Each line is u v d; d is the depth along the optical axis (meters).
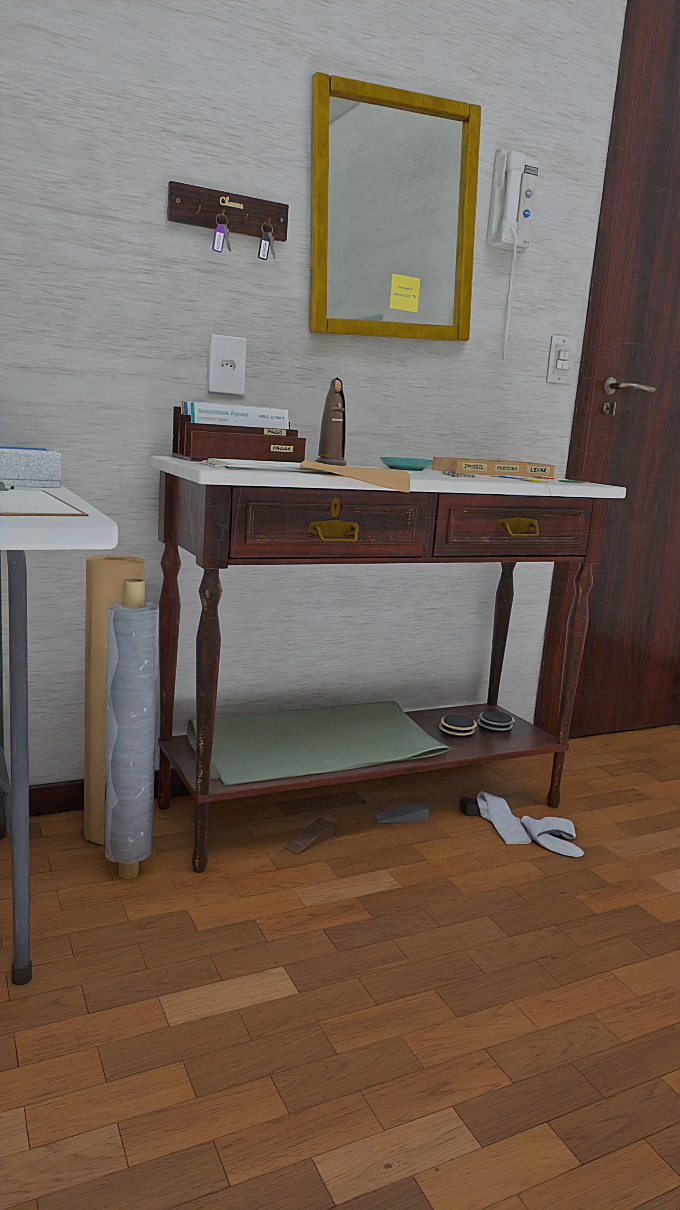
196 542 1.520
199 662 1.543
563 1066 1.206
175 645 1.808
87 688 1.652
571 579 2.374
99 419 1.701
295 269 1.813
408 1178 1.008
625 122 2.091
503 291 2.058
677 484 2.477
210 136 1.674
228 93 1.671
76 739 1.830
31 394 1.634
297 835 1.816
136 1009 1.256
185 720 1.936
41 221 1.574
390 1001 1.316
